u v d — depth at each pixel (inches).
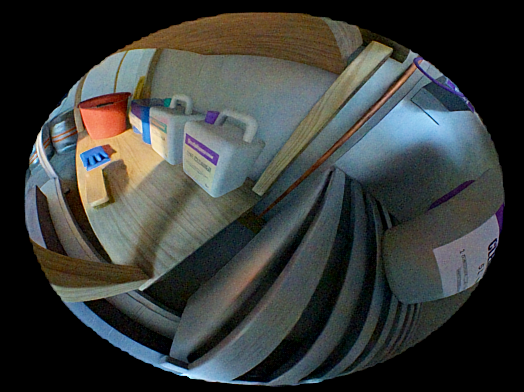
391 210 11.11
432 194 7.34
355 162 10.67
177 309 9.40
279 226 7.00
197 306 3.32
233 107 13.01
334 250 14.11
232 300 2.43
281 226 6.57
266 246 5.18
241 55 6.88
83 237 6.48
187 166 13.23
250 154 10.93
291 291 2.60
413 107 4.37
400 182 9.07
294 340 5.06
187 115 10.13
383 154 8.67
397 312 2.74
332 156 11.87
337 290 3.15
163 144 12.41
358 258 4.29
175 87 13.68
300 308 2.28
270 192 18.97
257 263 3.91
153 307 6.07
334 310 2.41
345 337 5.40
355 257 4.27
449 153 4.39
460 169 4.10
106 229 6.82
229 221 13.16
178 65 9.58
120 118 11.66
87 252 5.76
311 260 3.50
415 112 4.57
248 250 7.54
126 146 13.37
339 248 14.67
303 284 2.84
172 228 10.13
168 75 11.83
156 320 4.95
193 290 12.31
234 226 22.01
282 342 4.35
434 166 6.09
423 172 7.11
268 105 11.14
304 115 10.36
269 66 7.45
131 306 4.81
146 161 13.49
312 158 13.17
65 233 4.55
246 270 4.00
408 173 8.14
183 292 11.55
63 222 4.87
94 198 6.44
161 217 10.28
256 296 7.73
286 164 12.64
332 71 5.36
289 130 12.25
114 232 7.13
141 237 8.23
